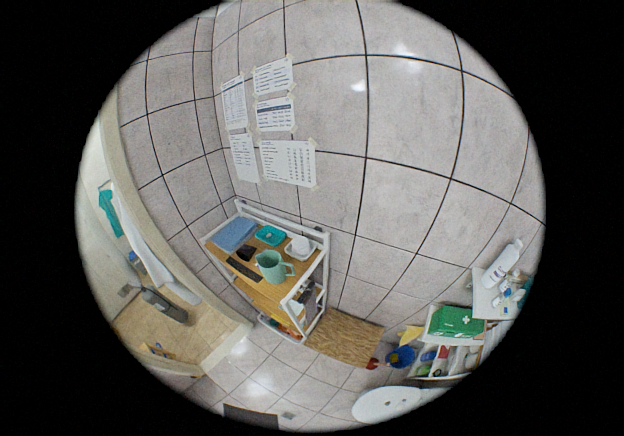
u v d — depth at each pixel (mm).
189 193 543
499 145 140
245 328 1166
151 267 551
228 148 597
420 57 145
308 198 514
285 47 252
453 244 318
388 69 200
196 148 509
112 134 168
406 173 313
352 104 289
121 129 199
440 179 272
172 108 346
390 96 237
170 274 635
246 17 183
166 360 385
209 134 535
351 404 463
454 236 307
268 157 503
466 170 223
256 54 290
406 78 194
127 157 263
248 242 636
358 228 474
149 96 236
